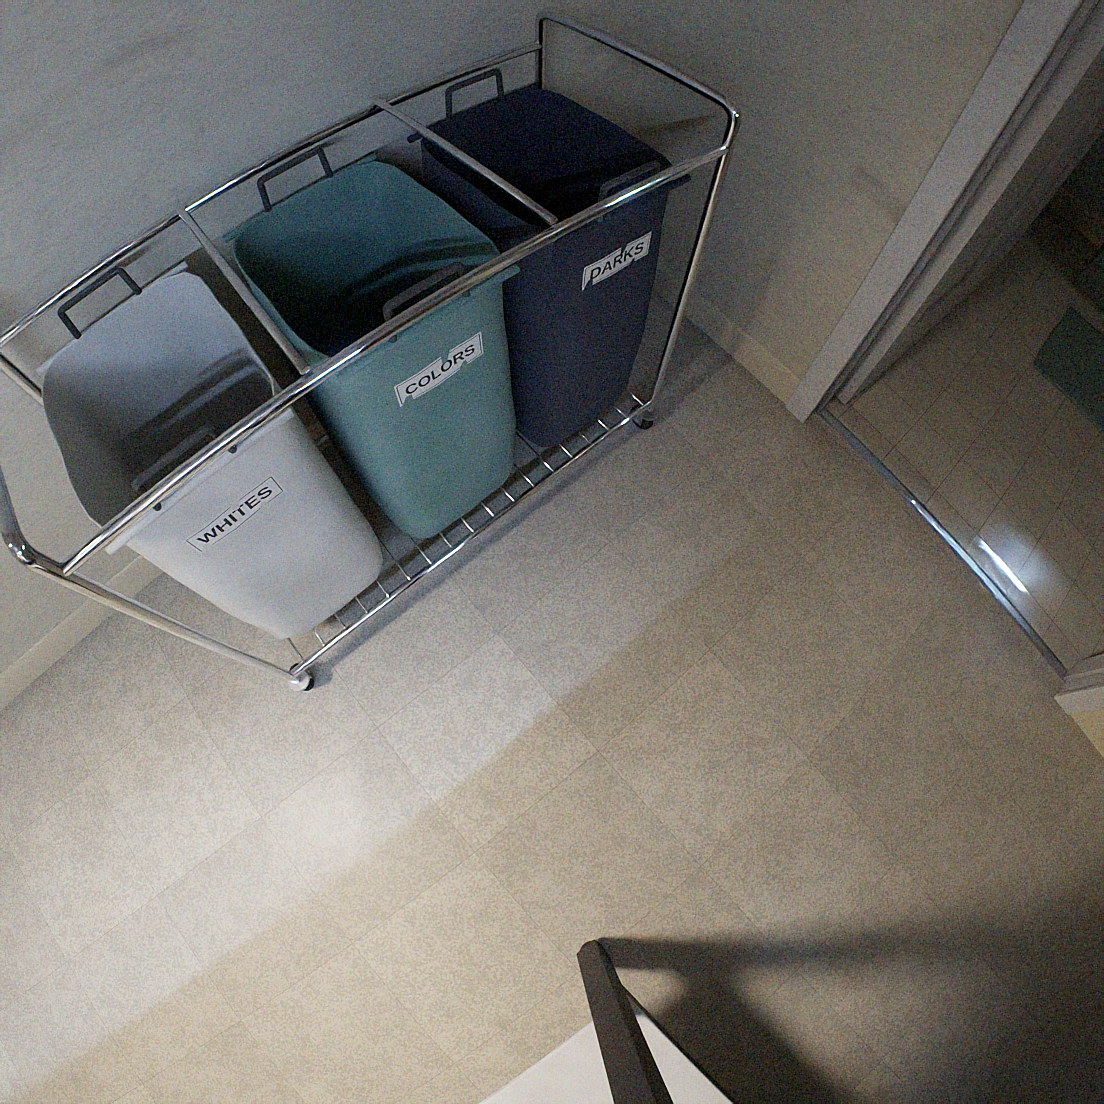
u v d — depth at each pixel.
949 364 1.466
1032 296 1.590
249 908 1.006
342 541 0.885
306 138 0.692
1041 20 0.471
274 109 0.680
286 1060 0.894
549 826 1.074
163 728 1.131
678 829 1.068
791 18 0.743
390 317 0.593
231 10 0.534
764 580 1.245
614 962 0.977
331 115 0.745
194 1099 0.848
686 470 1.339
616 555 1.268
